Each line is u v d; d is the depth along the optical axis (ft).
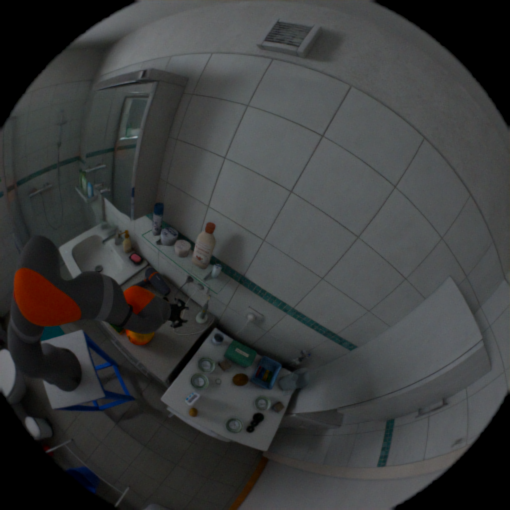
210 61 1.113
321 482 1.254
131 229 3.248
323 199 1.623
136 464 1.516
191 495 1.272
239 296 2.798
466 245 1.001
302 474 1.773
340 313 2.198
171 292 3.320
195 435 3.093
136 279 3.130
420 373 0.992
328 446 2.003
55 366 0.906
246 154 1.680
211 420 1.940
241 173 1.815
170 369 2.294
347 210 1.573
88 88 1.586
